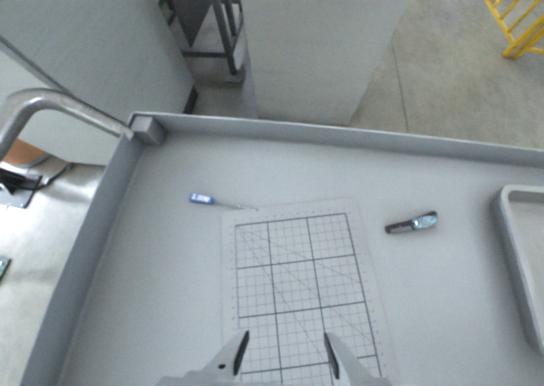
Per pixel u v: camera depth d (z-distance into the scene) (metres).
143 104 0.822
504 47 1.499
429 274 0.211
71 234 0.983
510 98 1.295
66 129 0.689
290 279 0.210
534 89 1.330
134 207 0.242
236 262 0.216
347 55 0.794
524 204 0.235
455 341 0.188
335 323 0.194
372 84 1.336
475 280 0.208
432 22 1.609
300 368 0.181
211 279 0.212
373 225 0.232
